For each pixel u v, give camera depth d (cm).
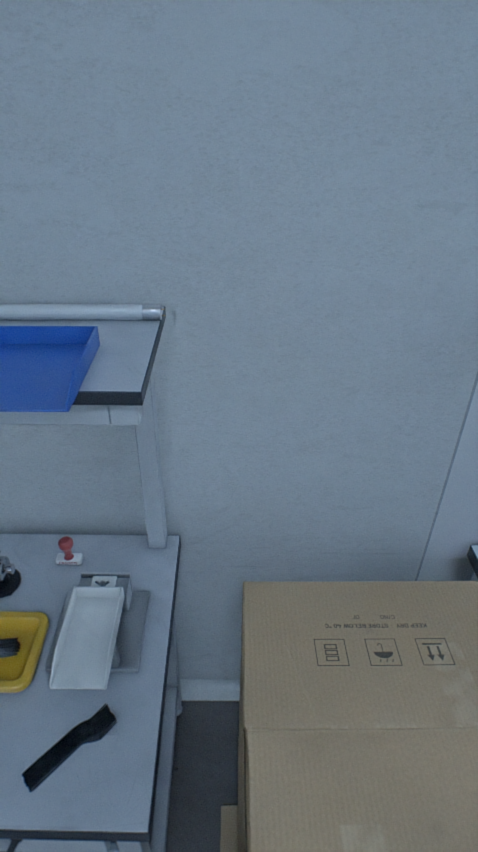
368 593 84.6
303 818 57.5
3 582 111.2
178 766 151.8
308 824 57.0
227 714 164.6
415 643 76.5
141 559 119.6
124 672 96.6
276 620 79.9
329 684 70.8
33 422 73.4
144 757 84.9
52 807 78.7
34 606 108.7
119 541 124.0
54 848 88.5
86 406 72.0
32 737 87.2
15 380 71.0
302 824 57.0
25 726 88.6
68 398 65.0
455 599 83.6
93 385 70.7
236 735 159.3
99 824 77.0
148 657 99.7
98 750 85.7
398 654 74.9
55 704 91.9
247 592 84.5
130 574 116.0
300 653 75.0
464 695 69.5
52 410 65.0
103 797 80.0
